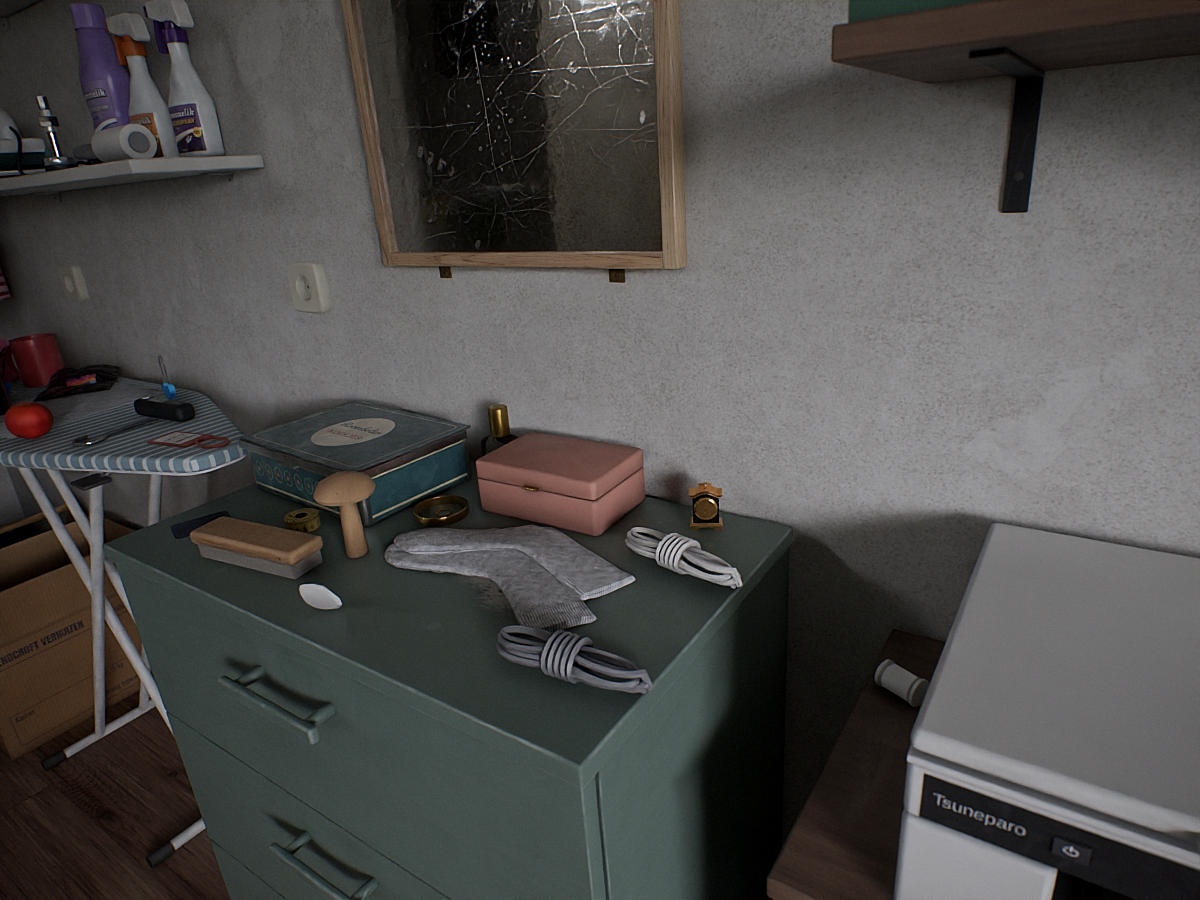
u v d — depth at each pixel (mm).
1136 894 413
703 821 764
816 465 831
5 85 1610
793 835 583
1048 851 434
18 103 1603
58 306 1829
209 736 964
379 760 716
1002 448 715
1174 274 598
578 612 704
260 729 859
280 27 1076
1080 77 591
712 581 735
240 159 1161
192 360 1540
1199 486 636
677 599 729
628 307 901
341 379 1272
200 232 1368
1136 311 620
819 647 908
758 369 832
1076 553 645
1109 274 623
